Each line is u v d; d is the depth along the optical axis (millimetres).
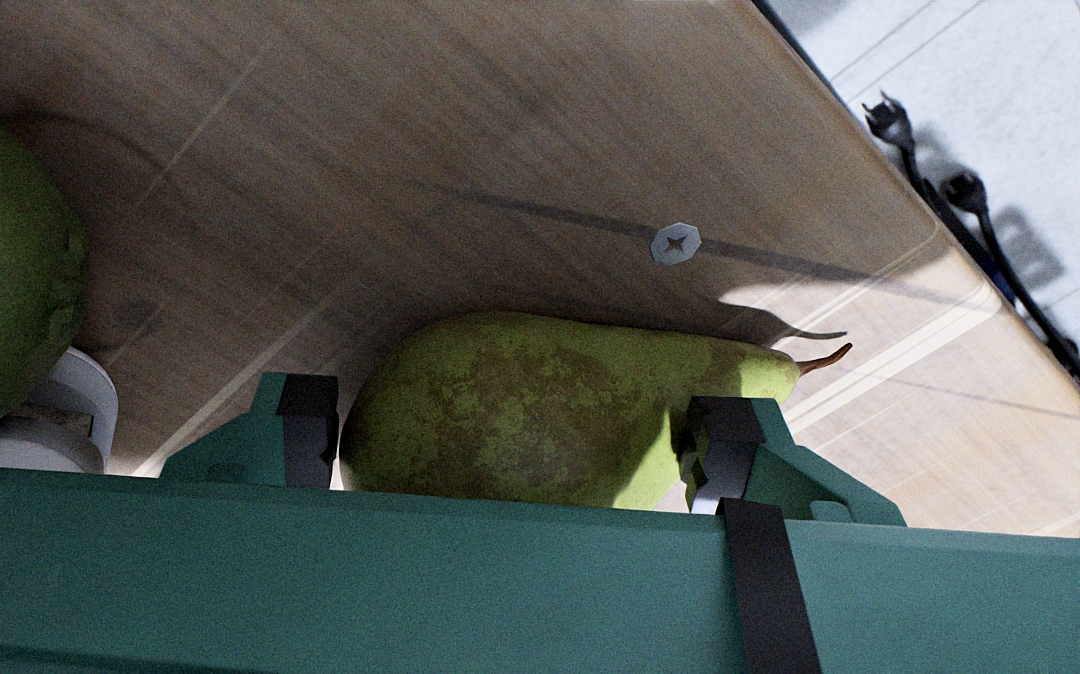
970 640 120
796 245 195
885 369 219
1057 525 257
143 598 133
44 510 149
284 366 222
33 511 149
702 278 202
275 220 194
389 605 130
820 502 154
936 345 213
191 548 141
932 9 975
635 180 186
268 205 192
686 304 207
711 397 182
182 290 208
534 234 195
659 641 123
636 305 208
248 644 126
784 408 228
